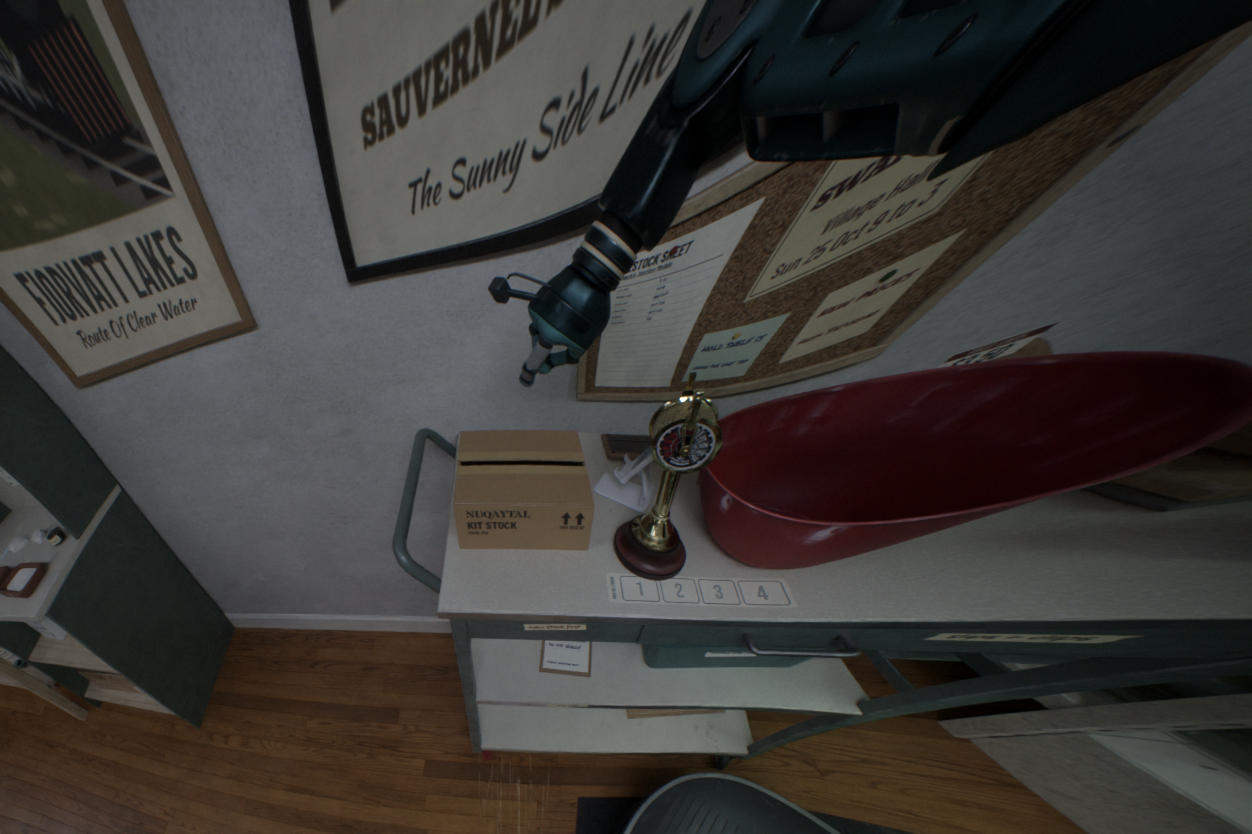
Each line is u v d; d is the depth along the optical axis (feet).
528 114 1.646
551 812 4.050
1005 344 2.010
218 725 5.544
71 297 2.516
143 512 4.485
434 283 2.158
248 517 4.333
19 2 1.821
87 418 3.386
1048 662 2.275
